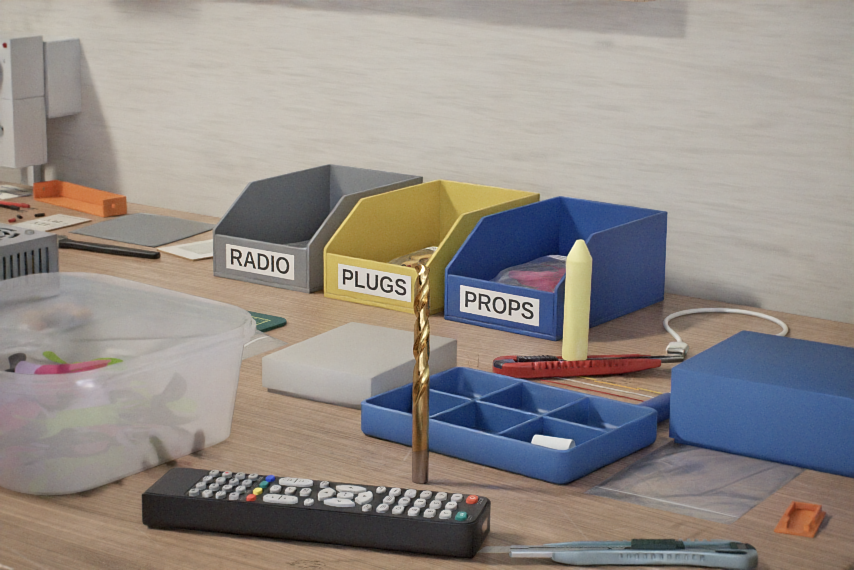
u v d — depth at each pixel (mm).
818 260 1543
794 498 1121
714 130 1575
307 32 1806
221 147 1896
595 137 1643
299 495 1056
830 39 1501
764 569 1014
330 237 1601
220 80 1880
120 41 1950
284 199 1707
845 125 1507
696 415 1203
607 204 1592
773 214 1558
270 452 1192
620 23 1608
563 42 1644
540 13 1652
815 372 1199
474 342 1447
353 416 1265
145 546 1037
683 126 1591
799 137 1532
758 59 1540
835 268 1535
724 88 1563
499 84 1690
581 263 1339
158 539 1047
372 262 1541
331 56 1794
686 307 1557
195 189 1927
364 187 1738
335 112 1804
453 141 1731
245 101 1867
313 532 1038
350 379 1275
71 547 1035
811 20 1508
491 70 1692
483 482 1143
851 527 1076
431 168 1751
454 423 1217
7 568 1007
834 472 1163
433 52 1725
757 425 1182
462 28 1702
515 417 1215
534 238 1595
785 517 1073
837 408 1151
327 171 1754
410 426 1199
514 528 1069
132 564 1012
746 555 1011
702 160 1587
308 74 1814
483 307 1485
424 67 1734
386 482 1141
